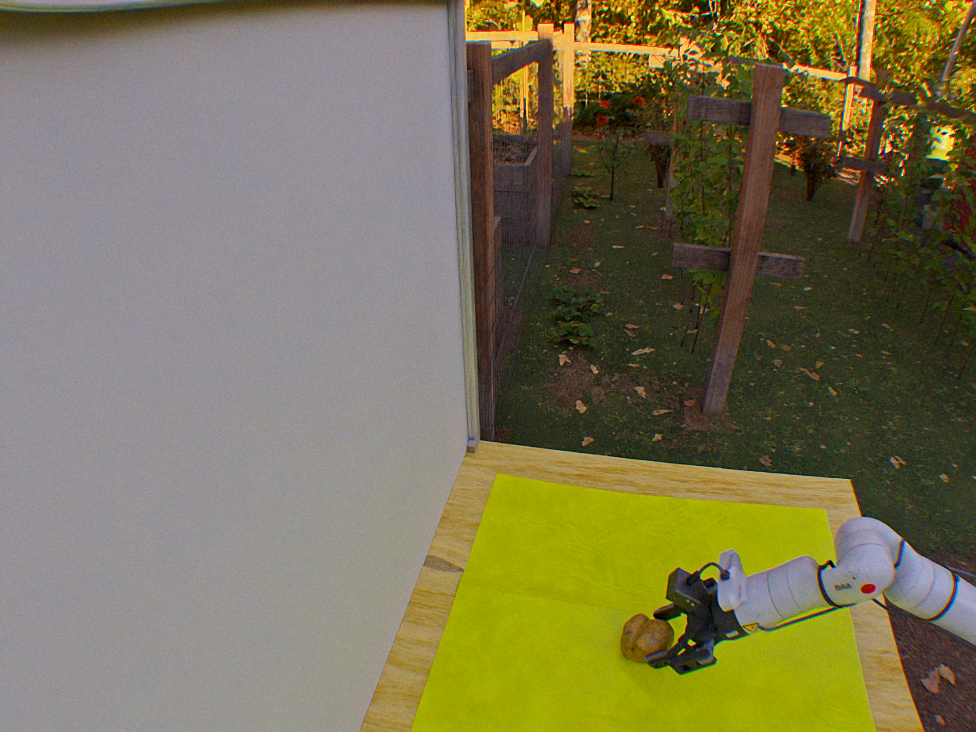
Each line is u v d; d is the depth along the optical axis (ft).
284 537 1.554
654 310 10.207
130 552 0.942
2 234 0.628
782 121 5.691
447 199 2.775
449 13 2.393
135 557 0.956
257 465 1.398
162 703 1.001
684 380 8.413
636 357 8.938
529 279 11.326
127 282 0.904
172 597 1.065
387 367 2.247
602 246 12.709
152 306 0.978
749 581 2.146
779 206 15.520
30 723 0.697
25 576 0.694
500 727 2.228
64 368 0.776
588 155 19.938
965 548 5.301
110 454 0.893
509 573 2.961
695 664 2.133
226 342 1.229
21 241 0.662
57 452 0.767
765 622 2.039
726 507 3.276
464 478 3.574
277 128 1.302
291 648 1.606
